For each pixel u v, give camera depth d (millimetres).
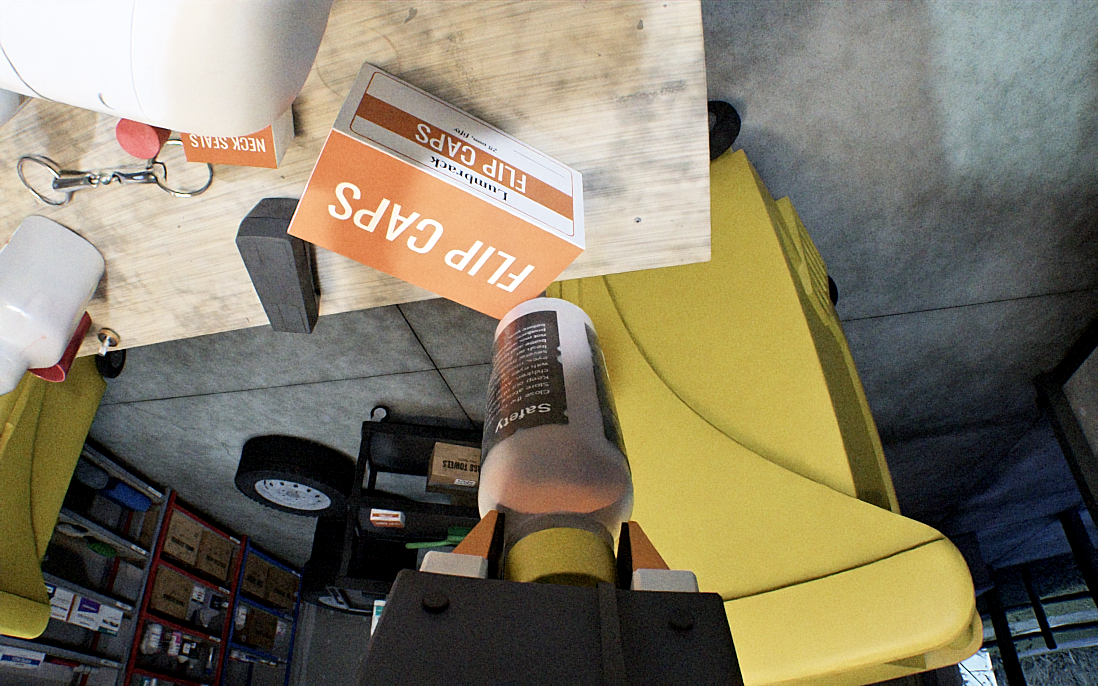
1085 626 5867
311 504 3260
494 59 454
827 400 900
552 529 165
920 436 2933
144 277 663
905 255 1840
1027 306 2023
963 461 3245
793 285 1048
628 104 486
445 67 460
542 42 442
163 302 703
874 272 1915
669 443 1043
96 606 2992
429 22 427
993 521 4378
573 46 444
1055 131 1373
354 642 5547
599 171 545
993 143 1438
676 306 1213
